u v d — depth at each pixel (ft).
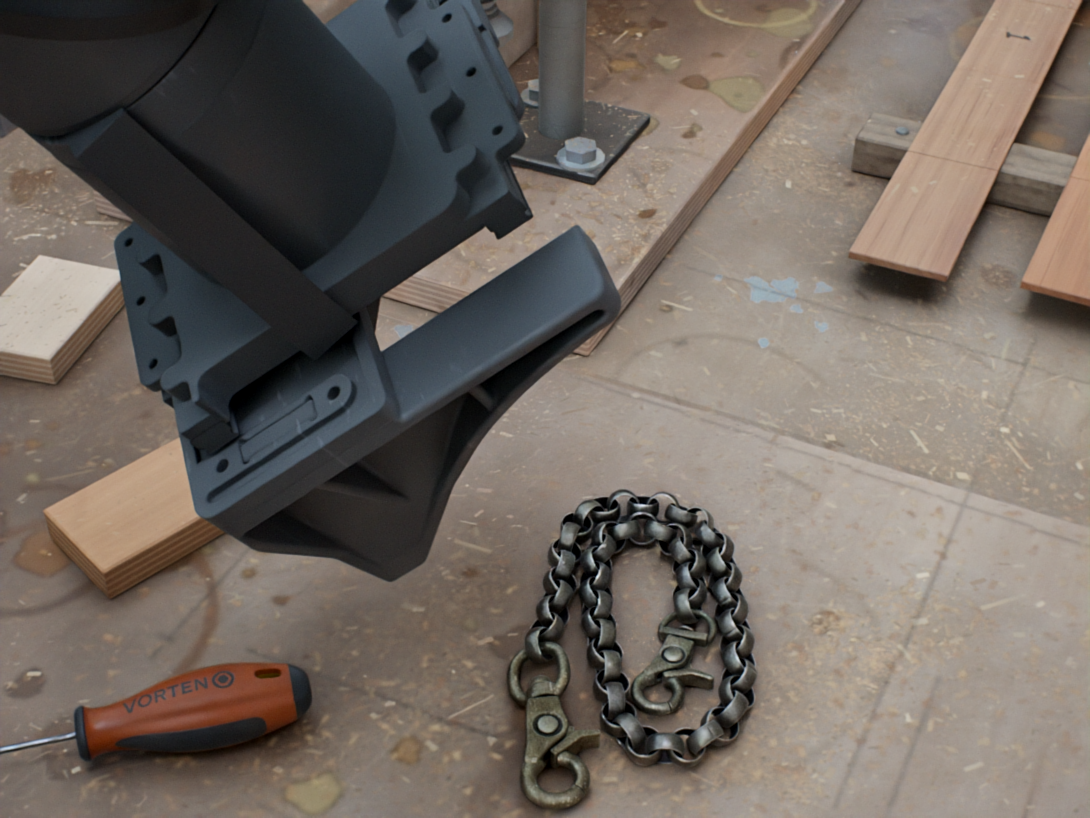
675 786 1.659
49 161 2.676
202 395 1.064
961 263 2.424
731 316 2.318
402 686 1.766
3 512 1.993
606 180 2.504
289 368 1.120
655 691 1.760
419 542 1.294
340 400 1.071
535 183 2.498
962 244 2.322
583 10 2.443
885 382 2.194
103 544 1.876
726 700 1.716
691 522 1.940
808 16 2.964
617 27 2.931
